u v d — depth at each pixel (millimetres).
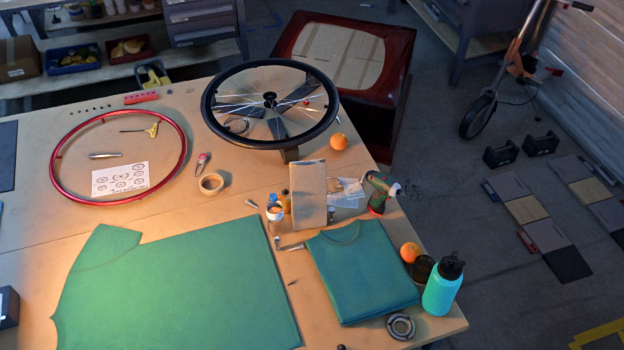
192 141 2092
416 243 1697
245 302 1605
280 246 1752
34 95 3604
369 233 1751
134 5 3886
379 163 3081
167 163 2008
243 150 2060
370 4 4471
